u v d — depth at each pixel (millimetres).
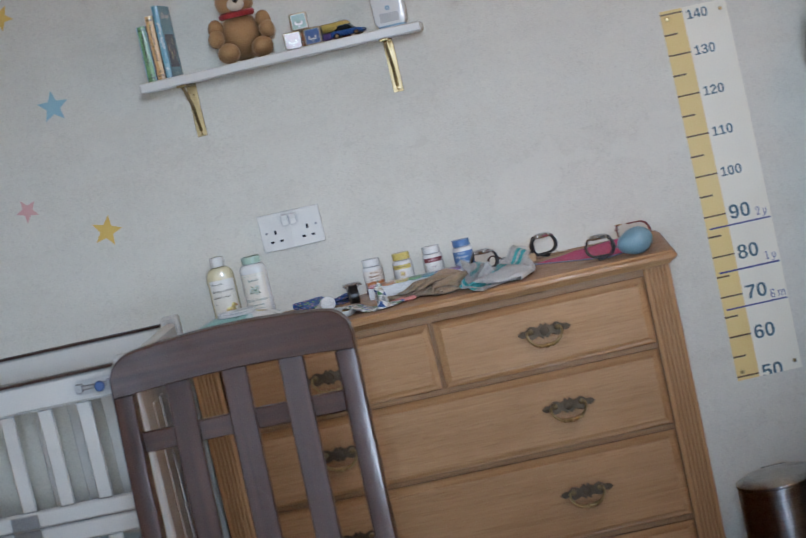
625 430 4667
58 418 5232
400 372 4673
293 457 4702
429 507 4699
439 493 4695
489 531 4698
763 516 4929
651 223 5116
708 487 4668
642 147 5099
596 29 5077
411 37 5099
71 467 5242
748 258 5109
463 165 5124
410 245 5149
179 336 3507
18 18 5139
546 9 5078
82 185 5172
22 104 5159
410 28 4898
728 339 5135
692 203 5107
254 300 5082
